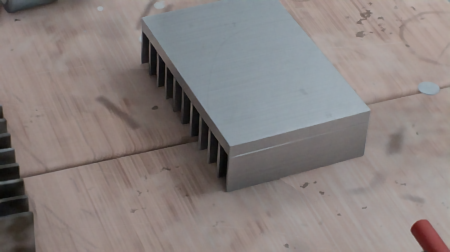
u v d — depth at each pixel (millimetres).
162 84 904
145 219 801
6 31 949
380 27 973
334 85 850
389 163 853
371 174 843
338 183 835
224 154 822
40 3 966
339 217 810
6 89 896
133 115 880
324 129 824
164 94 899
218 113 822
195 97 835
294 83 850
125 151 852
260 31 894
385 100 910
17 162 837
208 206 813
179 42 880
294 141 820
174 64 860
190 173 836
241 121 817
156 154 849
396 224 808
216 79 849
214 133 818
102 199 814
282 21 904
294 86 847
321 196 825
